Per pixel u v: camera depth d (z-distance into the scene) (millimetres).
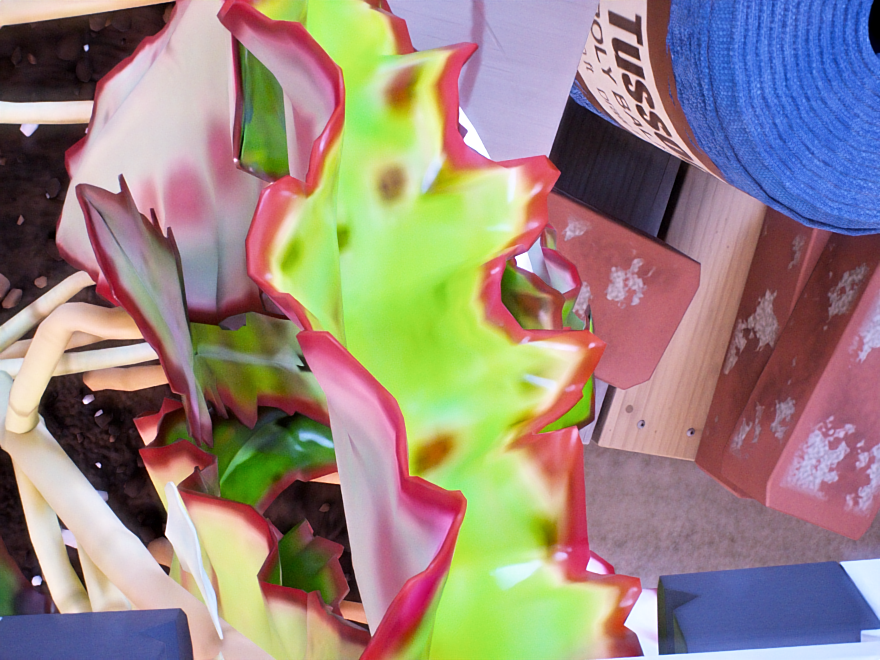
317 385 232
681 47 1224
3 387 210
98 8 214
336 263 132
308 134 140
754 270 1539
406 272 142
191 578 197
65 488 179
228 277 195
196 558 150
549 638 131
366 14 152
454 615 133
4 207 285
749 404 1504
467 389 138
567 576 134
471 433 136
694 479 1739
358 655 148
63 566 187
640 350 1461
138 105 210
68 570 187
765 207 1535
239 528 178
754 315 1533
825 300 1475
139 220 171
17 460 189
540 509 133
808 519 1488
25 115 235
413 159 145
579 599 132
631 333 1454
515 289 251
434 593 119
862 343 1459
